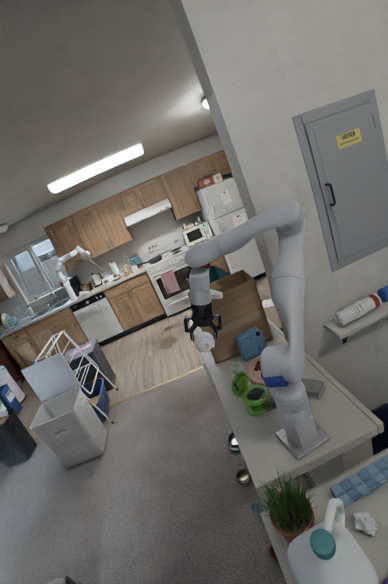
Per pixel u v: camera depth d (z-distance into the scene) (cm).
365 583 42.3
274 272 77.1
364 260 114.8
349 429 78.0
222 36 82.2
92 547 162.9
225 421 221.9
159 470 201.2
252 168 96.5
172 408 261.6
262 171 97.4
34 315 469.2
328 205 104.1
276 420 92.3
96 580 144.0
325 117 98.0
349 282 116.7
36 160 213.0
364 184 103.7
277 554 65.0
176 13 84.9
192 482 182.1
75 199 447.3
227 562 131.0
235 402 108.1
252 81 87.7
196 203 446.9
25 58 97.3
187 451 208.4
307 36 85.7
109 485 204.2
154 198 437.3
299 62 87.9
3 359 439.2
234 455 189.4
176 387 289.7
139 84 161.9
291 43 85.7
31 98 125.7
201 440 213.3
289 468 75.1
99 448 235.7
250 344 127.0
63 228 426.9
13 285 470.0
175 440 223.3
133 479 201.8
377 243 113.1
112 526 171.9
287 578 59.7
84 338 456.4
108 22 97.6
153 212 432.7
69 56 107.9
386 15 87.0
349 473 75.7
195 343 106.3
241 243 85.8
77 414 223.1
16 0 72.1
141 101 190.0
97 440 236.6
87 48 107.8
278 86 89.4
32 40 90.1
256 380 112.4
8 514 210.4
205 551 139.5
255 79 87.6
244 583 120.3
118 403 302.1
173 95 203.3
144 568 141.9
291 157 97.4
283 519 63.7
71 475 227.5
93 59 117.2
